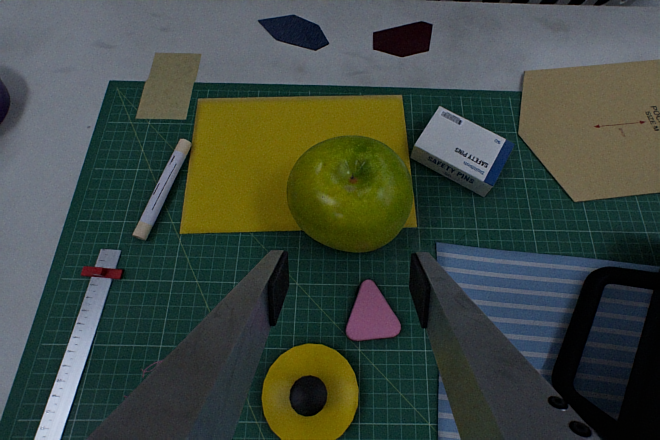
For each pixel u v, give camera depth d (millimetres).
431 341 126
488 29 410
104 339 280
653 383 233
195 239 310
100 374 271
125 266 301
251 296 118
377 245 264
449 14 417
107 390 267
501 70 389
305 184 251
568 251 315
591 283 291
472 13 418
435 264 146
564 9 424
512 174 340
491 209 327
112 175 330
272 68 382
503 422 70
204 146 343
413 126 357
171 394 75
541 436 67
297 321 288
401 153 345
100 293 291
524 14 420
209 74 377
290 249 309
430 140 325
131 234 310
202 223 315
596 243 318
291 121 355
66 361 272
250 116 356
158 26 399
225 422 86
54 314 285
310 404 239
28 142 343
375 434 261
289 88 370
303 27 402
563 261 310
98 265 299
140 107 357
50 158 338
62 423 258
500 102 370
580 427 68
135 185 327
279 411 253
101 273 289
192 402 73
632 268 309
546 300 297
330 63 386
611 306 297
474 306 113
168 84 368
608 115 366
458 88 379
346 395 258
